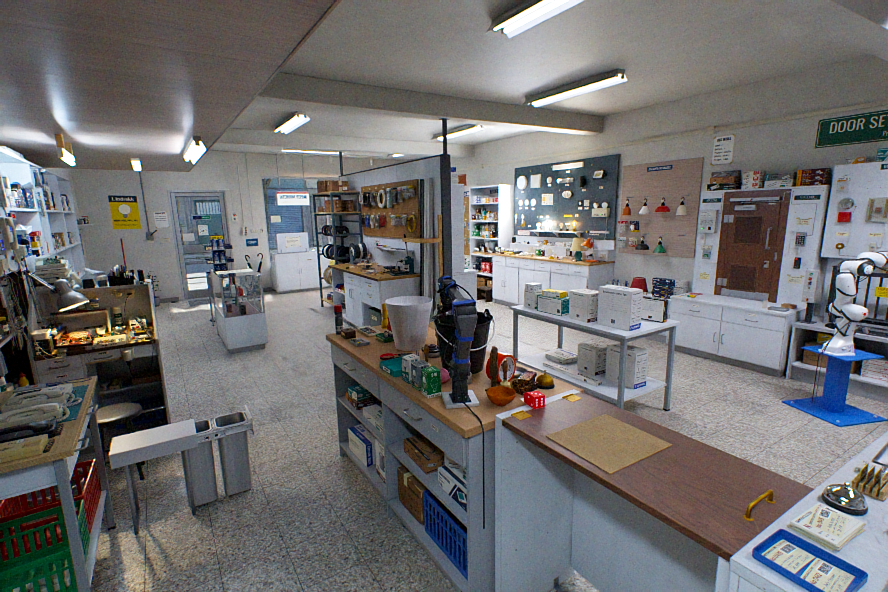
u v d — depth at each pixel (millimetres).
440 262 5331
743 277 4880
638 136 5879
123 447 2370
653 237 5856
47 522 2176
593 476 1334
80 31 1486
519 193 7812
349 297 6442
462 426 1672
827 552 972
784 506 1176
